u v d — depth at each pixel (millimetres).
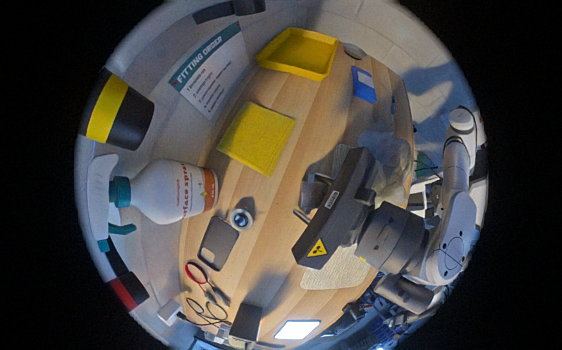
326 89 284
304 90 283
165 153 163
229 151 259
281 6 158
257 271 246
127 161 85
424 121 427
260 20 169
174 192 128
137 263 88
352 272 236
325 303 230
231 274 244
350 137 271
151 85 72
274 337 200
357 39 276
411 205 355
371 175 100
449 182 65
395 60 254
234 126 260
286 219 257
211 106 233
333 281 235
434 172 225
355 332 814
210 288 237
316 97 281
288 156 268
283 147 266
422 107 362
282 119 269
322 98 281
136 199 73
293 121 267
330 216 95
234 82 267
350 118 276
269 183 264
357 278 233
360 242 114
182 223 256
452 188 50
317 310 227
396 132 273
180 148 199
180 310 151
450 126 69
